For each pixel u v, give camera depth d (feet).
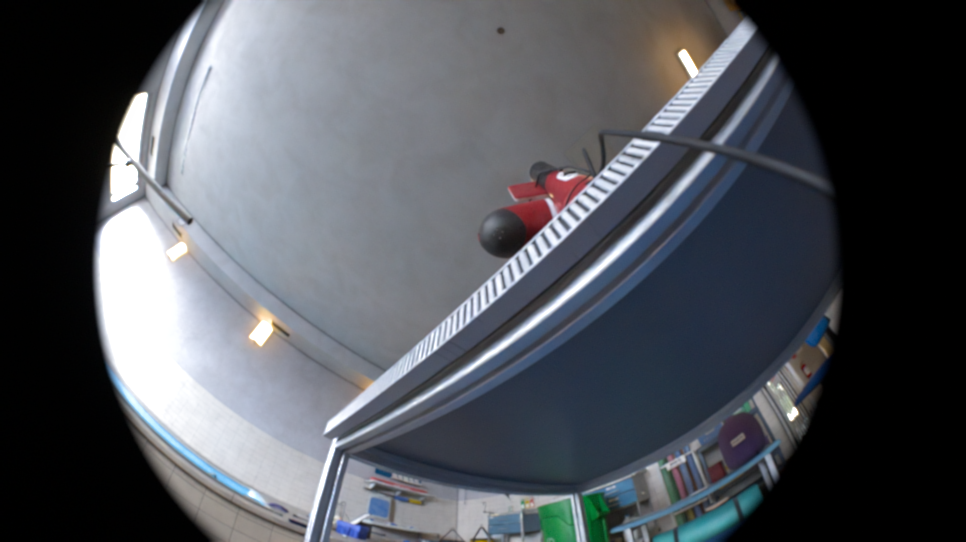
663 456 2.287
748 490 1.060
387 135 6.964
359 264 9.342
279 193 7.783
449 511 9.661
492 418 1.432
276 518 1.505
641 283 0.894
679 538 1.355
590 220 0.672
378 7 4.688
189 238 7.590
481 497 9.805
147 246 5.690
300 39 4.917
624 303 0.947
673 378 1.309
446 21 5.100
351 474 8.303
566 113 6.494
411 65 5.844
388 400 1.180
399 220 8.427
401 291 9.947
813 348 5.485
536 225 1.790
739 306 0.984
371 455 1.820
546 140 6.981
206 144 6.300
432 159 7.383
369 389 1.346
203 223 8.240
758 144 0.409
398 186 7.822
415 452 1.856
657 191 0.643
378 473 9.204
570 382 1.229
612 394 1.333
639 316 0.987
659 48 4.786
